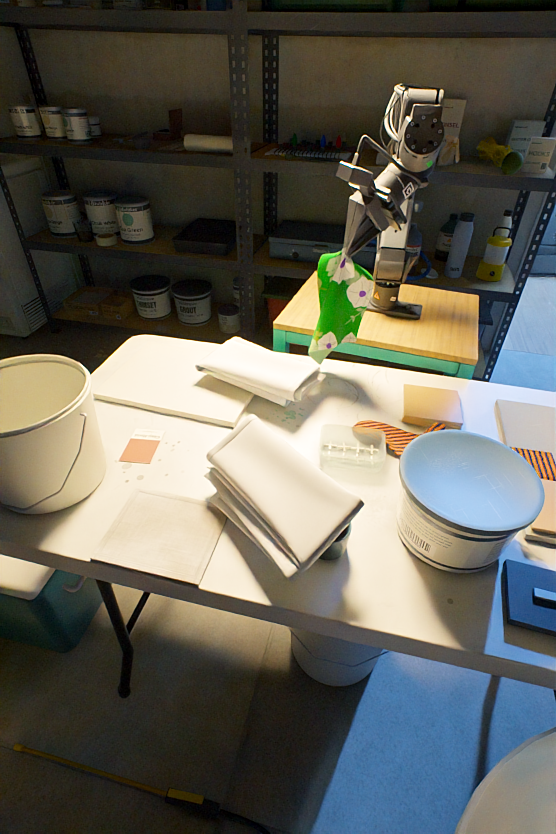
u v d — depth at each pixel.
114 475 0.722
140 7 1.681
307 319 1.083
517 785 0.410
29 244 2.283
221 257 2.123
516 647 0.520
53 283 2.645
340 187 2.201
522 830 0.367
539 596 0.553
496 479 0.576
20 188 2.300
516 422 0.831
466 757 1.052
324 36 1.838
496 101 1.860
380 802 0.984
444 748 1.064
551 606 0.548
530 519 0.523
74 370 0.678
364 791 0.998
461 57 1.802
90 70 2.137
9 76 2.239
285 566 0.541
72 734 1.072
